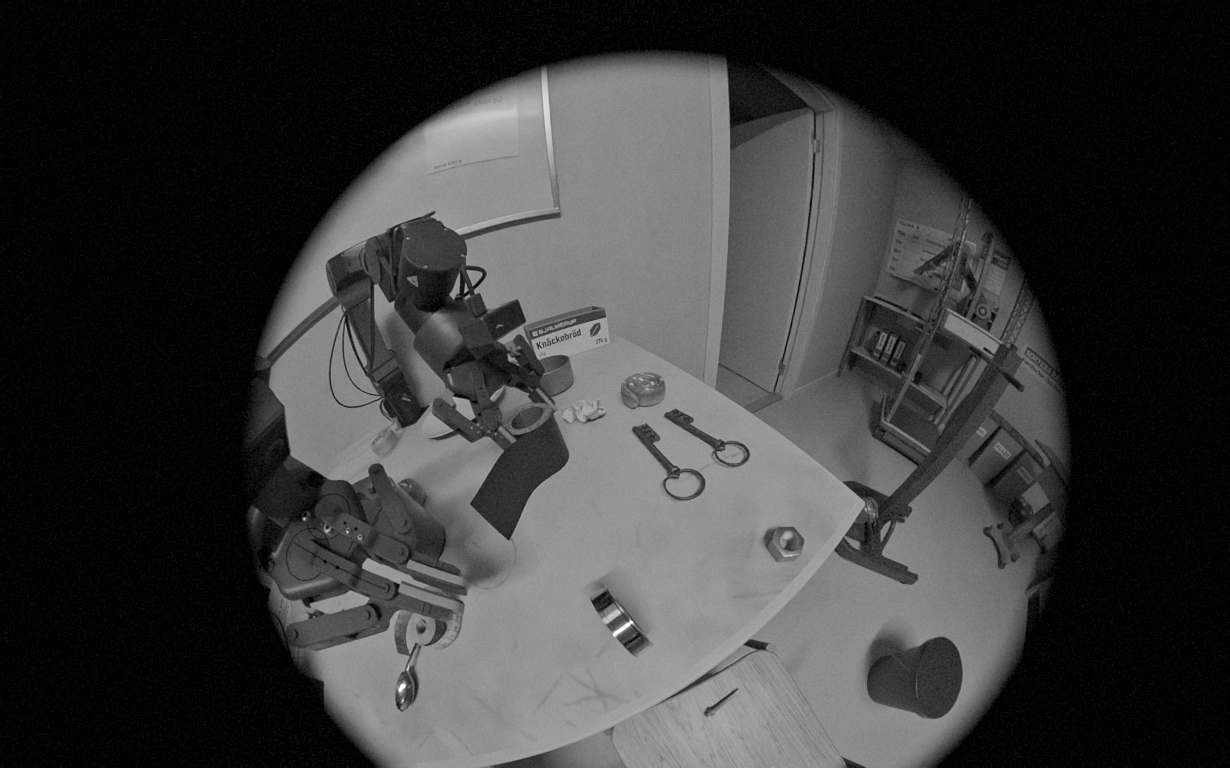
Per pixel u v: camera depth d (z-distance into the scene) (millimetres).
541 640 154
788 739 209
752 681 300
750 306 1480
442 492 264
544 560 206
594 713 116
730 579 189
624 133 257
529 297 486
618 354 526
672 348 851
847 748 306
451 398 177
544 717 109
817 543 202
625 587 189
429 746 61
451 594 172
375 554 75
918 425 1191
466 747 74
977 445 940
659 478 270
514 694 119
